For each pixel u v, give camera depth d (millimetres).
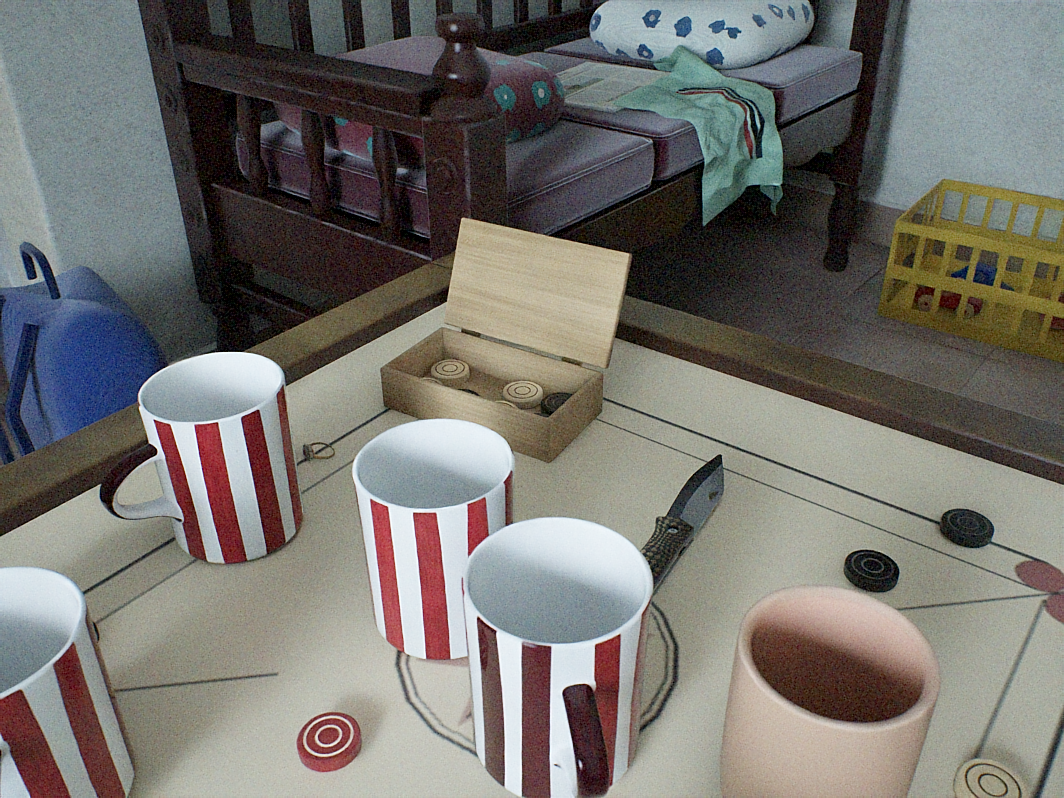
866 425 684
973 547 568
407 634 487
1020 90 1908
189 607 534
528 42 1879
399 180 1226
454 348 750
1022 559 560
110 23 1316
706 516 587
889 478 630
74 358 1072
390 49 1386
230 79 1250
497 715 402
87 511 610
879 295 1990
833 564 558
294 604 535
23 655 432
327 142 1295
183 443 514
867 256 2166
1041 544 571
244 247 1416
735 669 376
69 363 1072
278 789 433
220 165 1409
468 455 513
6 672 432
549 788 413
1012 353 1771
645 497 615
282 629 519
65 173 1336
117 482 512
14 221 1402
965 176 2043
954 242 1762
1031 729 456
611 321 682
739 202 2411
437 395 677
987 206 1982
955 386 1672
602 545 432
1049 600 531
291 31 1474
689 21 1683
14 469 623
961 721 461
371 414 705
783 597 395
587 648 369
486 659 389
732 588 542
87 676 386
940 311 1914
